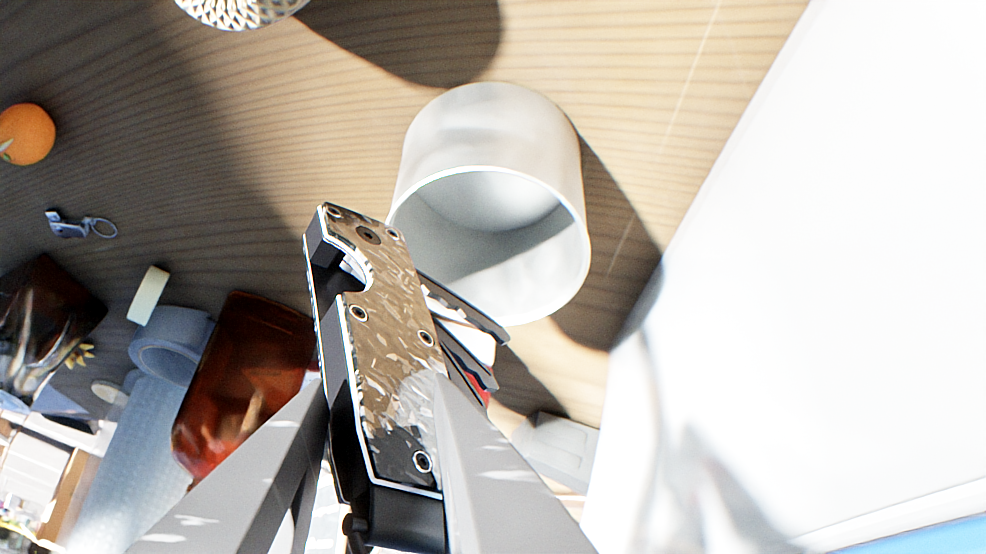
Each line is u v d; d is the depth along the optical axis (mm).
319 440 85
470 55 106
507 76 106
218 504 68
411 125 152
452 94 125
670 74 67
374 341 83
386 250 96
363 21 112
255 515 64
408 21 104
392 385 81
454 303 101
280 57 145
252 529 63
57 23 150
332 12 113
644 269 147
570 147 107
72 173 275
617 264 157
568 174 104
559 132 105
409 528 77
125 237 338
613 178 118
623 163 109
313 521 2417
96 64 175
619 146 104
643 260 143
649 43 63
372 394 79
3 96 208
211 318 422
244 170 229
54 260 404
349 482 85
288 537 81
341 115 166
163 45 155
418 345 86
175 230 311
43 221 344
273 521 70
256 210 261
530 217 164
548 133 104
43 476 8757
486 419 58
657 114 82
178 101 191
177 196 272
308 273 106
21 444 6006
